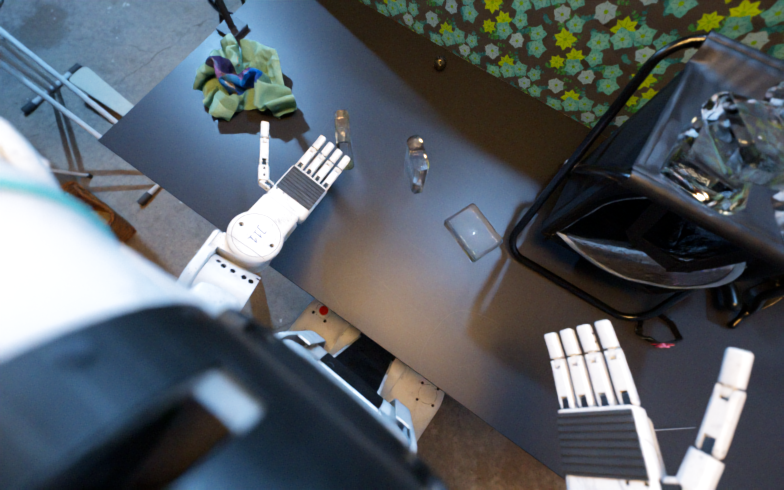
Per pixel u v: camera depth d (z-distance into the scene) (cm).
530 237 70.9
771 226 36.3
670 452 60.3
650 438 28.7
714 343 65.5
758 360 64.7
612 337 34.1
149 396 6.9
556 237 61.8
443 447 126.0
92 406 6.3
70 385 6.4
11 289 7.5
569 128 78.2
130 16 179.8
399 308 66.6
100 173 154.8
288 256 69.3
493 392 62.7
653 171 36.5
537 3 63.2
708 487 24.3
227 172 74.2
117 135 76.4
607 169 40.3
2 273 7.7
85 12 180.2
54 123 161.7
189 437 18.9
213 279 46.0
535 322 66.2
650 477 26.7
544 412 61.8
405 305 66.8
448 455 125.3
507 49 74.4
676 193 35.1
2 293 7.4
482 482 123.1
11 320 7.1
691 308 67.2
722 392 25.8
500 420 61.4
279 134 76.9
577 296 67.6
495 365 63.9
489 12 70.0
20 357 6.4
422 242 70.4
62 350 6.6
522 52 72.9
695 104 40.7
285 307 139.3
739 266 42.1
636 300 67.6
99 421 6.2
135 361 7.3
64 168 155.3
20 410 5.8
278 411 8.4
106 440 6.5
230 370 8.6
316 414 9.5
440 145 76.6
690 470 25.3
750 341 65.6
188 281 44.8
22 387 6.1
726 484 59.0
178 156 75.2
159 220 149.0
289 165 74.9
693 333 65.9
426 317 66.2
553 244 70.5
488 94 80.5
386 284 67.9
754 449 60.5
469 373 63.5
